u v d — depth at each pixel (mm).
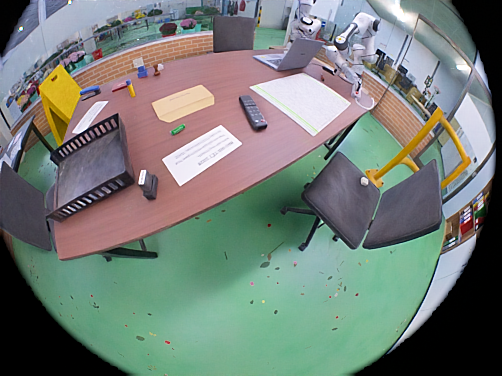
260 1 5246
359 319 393
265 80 727
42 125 1013
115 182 285
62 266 370
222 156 418
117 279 558
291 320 527
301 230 969
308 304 601
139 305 481
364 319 373
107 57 1350
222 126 492
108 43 4763
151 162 382
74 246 179
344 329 368
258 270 782
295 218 1028
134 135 433
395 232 344
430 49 1866
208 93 595
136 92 589
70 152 331
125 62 1555
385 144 1700
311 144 481
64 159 318
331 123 569
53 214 168
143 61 1715
